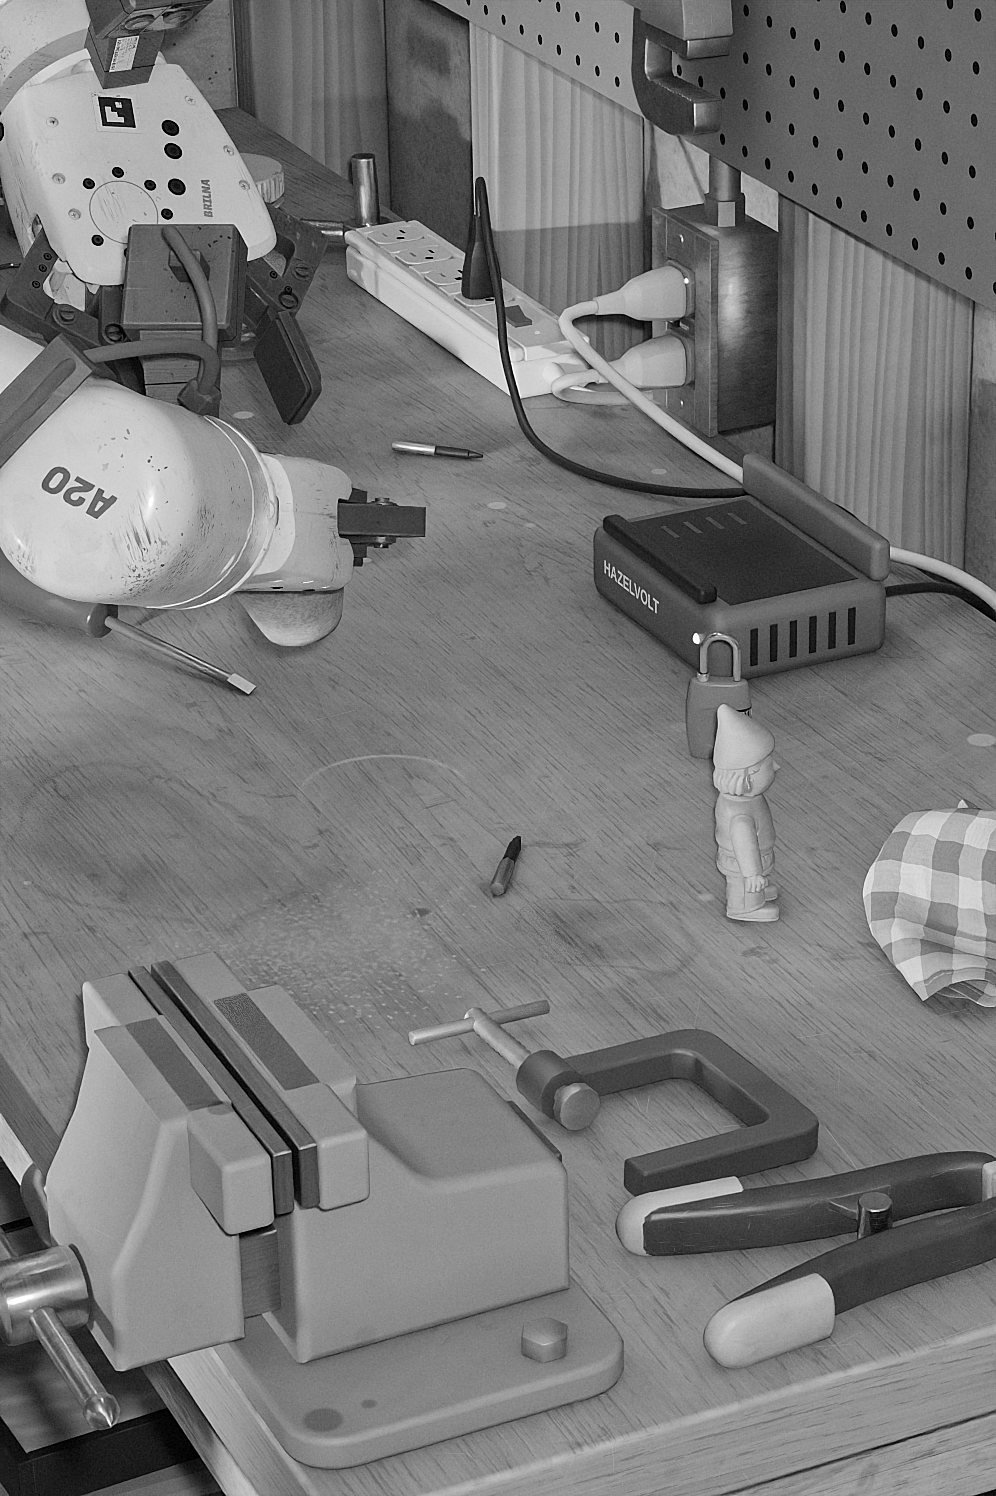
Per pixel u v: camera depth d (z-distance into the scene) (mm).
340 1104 1295
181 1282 1312
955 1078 1544
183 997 1363
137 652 1939
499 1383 1337
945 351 2134
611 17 2155
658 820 1757
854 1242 1397
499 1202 1355
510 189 2442
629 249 2496
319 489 1467
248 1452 1365
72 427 1301
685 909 1679
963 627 1946
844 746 1824
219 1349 1372
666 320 2121
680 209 2138
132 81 1640
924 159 1869
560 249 2474
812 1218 1429
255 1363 1351
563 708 1868
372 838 1747
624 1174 1461
